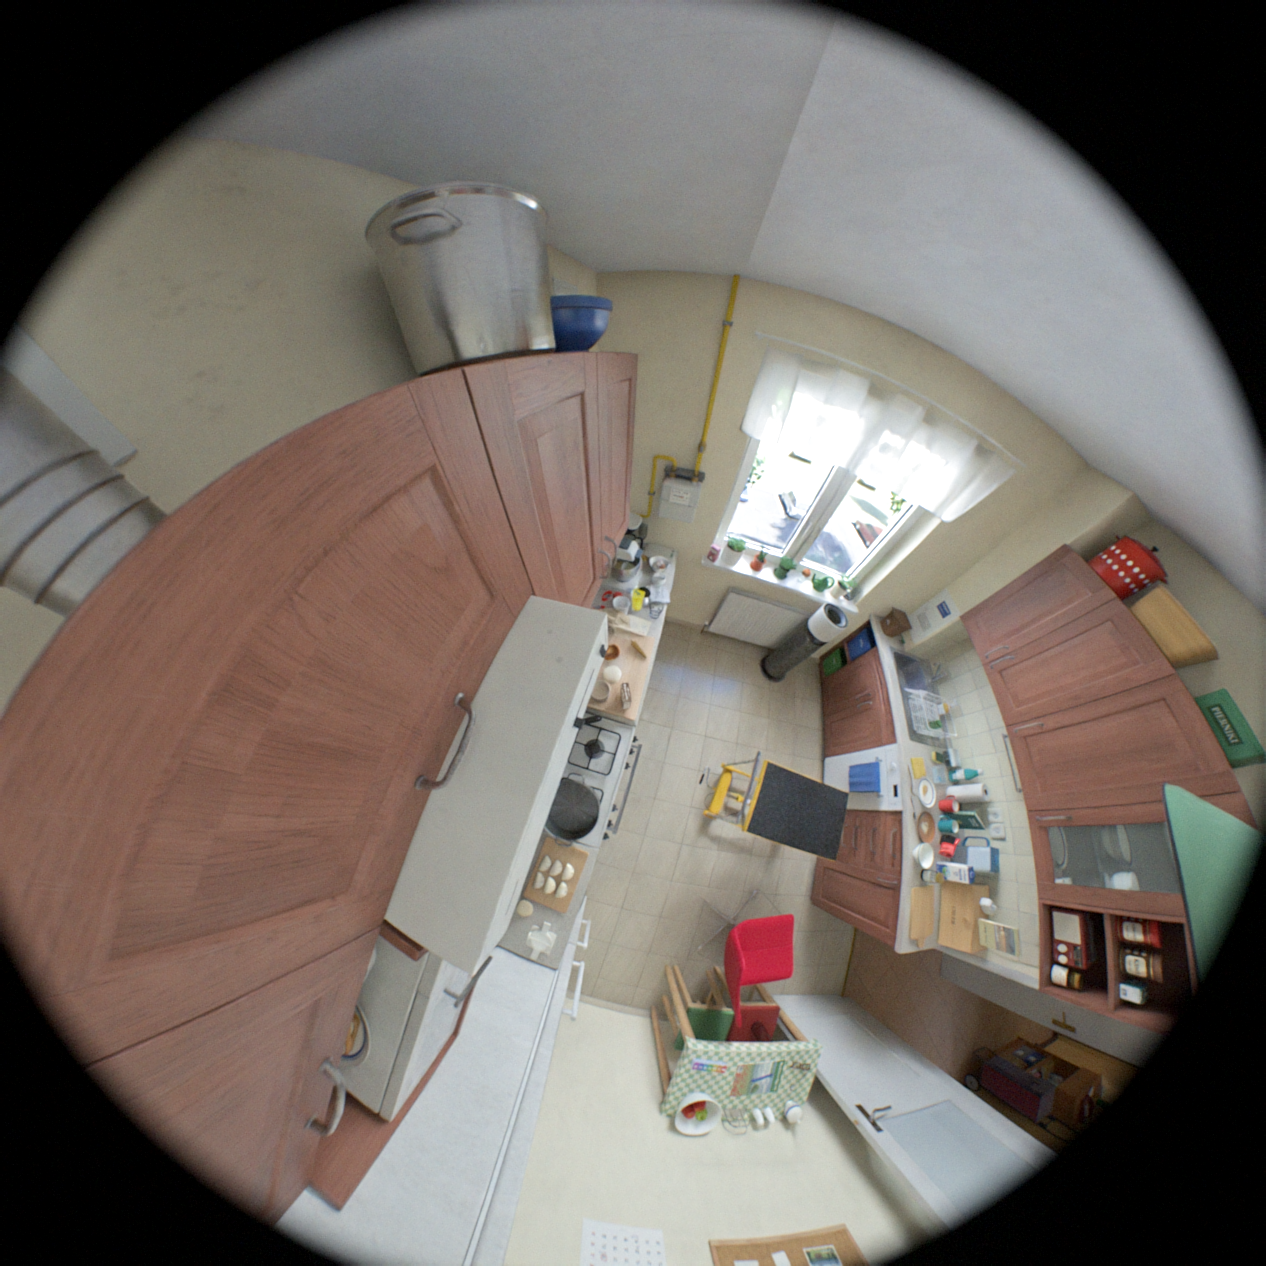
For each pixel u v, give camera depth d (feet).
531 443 1.007
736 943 2.683
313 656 0.414
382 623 0.603
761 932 3.024
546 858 2.790
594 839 3.082
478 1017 1.073
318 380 0.537
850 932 3.400
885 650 4.571
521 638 1.374
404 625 0.688
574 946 2.630
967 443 1.623
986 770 2.291
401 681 0.717
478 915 0.691
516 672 1.271
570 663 1.300
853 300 1.101
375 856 0.608
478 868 0.797
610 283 1.832
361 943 0.469
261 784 0.287
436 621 0.827
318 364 0.496
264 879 0.244
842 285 0.936
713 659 7.792
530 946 2.177
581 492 1.743
